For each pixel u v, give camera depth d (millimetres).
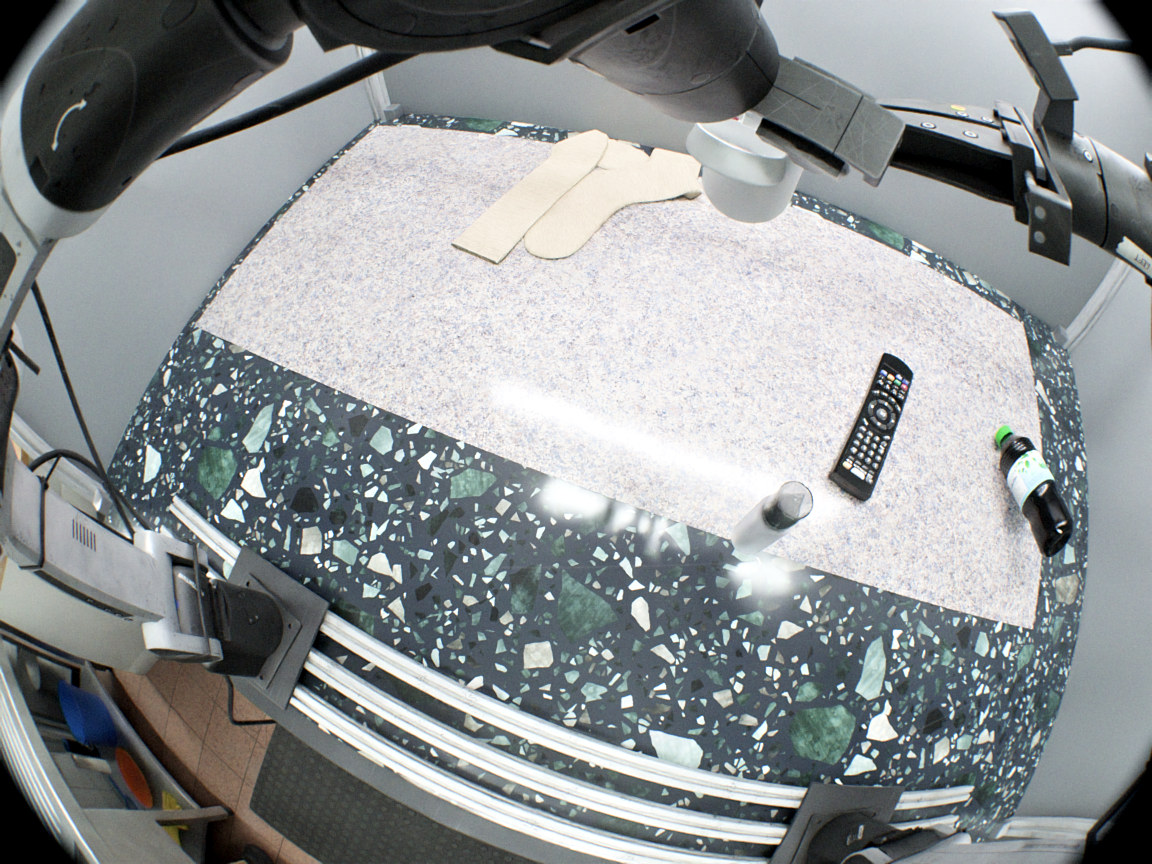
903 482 479
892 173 583
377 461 500
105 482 239
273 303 607
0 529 53
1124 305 351
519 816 329
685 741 375
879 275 621
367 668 404
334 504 478
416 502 480
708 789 335
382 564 451
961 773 307
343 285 614
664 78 106
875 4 350
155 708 976
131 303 473
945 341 570
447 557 456
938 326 581
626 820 339
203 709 1023
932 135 134
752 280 607
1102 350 447
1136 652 145
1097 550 375
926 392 532
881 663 393
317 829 880
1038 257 513
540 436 511
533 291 598
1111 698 156
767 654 409
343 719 362
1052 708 303
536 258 623
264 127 586
